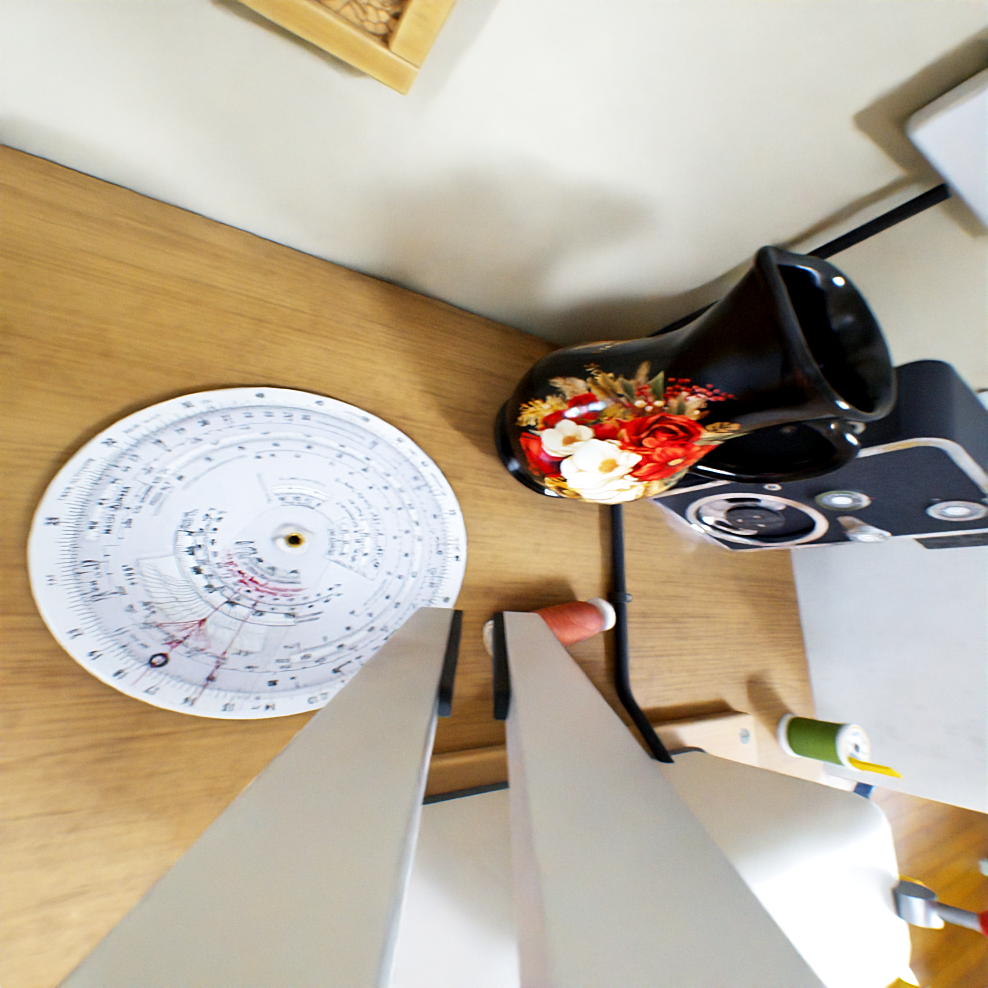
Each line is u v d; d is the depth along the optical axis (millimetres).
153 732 168
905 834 1874
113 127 184
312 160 196
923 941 1775
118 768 162
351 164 197
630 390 205
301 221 227
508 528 264
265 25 151
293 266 234
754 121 177
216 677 178
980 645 353
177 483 185
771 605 373
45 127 184
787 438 262
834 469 226
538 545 272
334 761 51
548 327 309
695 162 194
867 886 181
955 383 227
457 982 123
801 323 201
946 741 358
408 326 260
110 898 154
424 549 231
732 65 159
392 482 231
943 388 222
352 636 206
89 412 180
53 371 177
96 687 163
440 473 246
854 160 192
